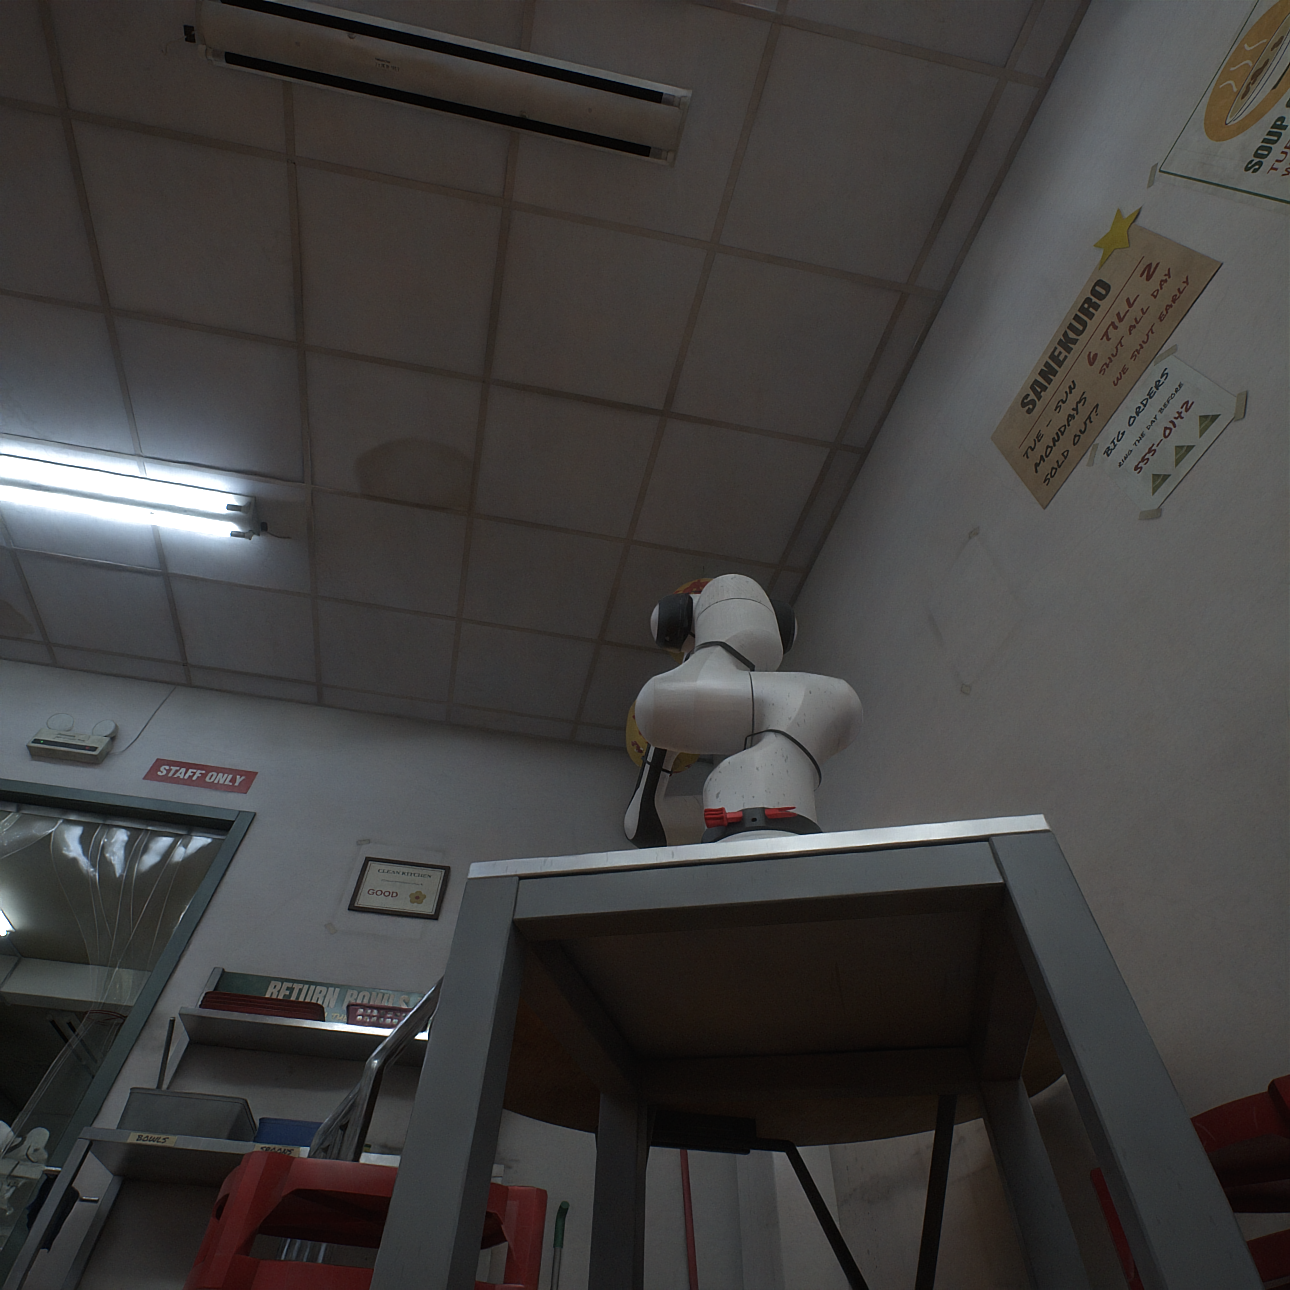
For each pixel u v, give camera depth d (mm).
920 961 637
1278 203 1241
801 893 508
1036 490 1737
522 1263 727
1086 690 1450
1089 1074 391
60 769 3295
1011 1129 689
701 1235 2416
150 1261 2125
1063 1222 630
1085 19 1942
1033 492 1747
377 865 3215
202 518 3044
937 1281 1498
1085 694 1451
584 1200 2432
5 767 3252
